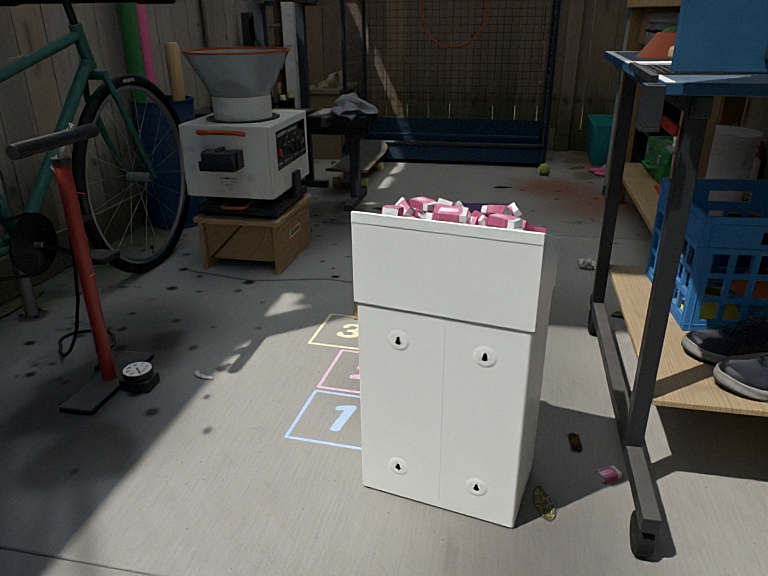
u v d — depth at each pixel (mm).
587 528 1130
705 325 1356
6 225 1629
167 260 2382
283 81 4338
